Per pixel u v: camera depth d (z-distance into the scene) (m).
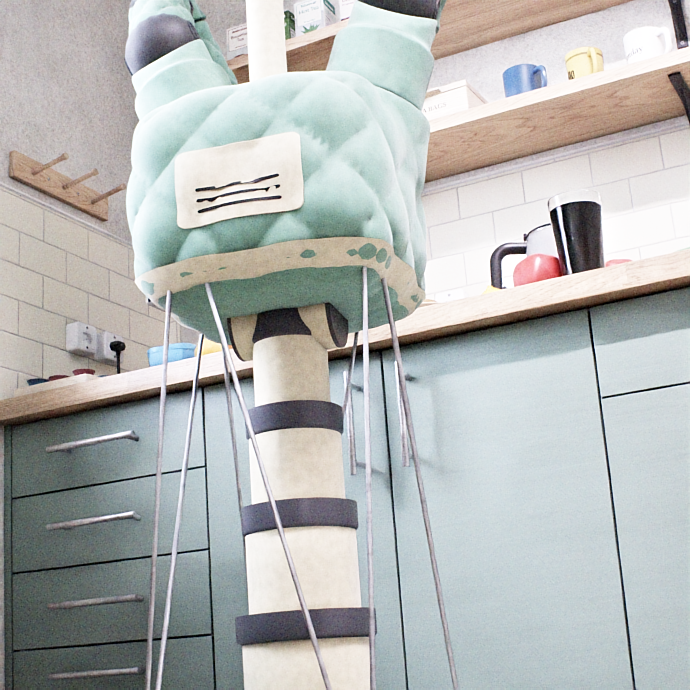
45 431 2.268
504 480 1.818
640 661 1.664
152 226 1.465
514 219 2.518
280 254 1.419
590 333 1.809
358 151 1.435
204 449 2.090
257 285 1.456
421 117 1.595
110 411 2.204
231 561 2.012
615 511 1.728
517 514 1.797
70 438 2.235
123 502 2.145
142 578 2.090
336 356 2.001
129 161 2.892
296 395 1.493
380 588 1.875
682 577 1.663
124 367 2.705
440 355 1.915
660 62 2.200
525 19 2.555
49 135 2.626
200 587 2.030
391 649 1.843
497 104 2.342
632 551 1.704
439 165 2.559
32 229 2.502
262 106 1.468
